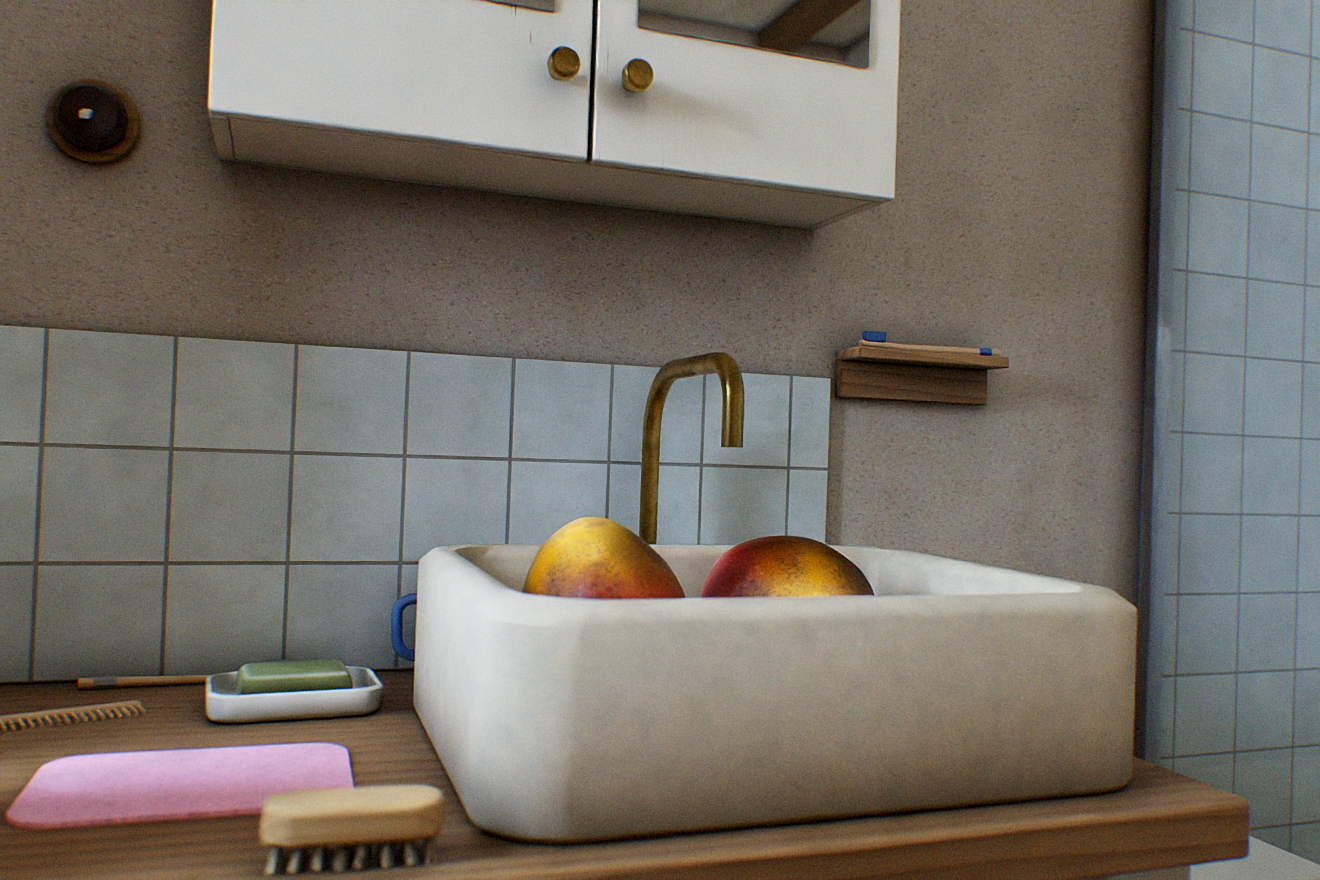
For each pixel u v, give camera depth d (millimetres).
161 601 924
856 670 633
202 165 945
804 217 1093
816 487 1142
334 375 974
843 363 1150
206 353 937
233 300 953
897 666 642
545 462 1041
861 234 1174
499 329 1035
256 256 960
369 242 994
